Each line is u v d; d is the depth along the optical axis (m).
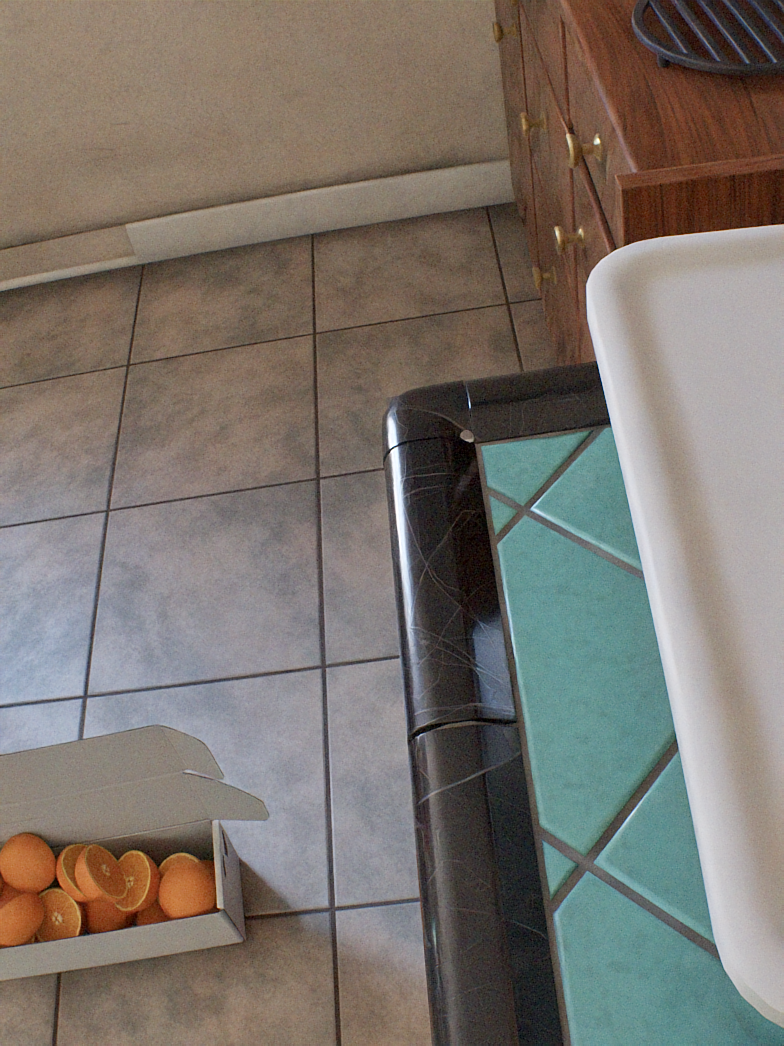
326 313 2.011
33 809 1.215
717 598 0.302
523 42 1.418
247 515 1.725
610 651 0.421
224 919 1.229
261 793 1.415
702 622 0.294
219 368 1.956
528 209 1.757
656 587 0.305
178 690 1.535
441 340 1.920
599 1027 0.332
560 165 1.258
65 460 1.864
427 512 0.470
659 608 0.301
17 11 1.785
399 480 0.486
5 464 1.881
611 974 0.343
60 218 2.114
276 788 1.417
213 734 1.482
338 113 1.995
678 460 0.335
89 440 1.887
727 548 0.312
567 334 1.477
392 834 1.355
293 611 1.595
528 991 0.340
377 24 1.867
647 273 0.393
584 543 0.457
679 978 0.338
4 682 1.584
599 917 0.356
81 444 1.884
